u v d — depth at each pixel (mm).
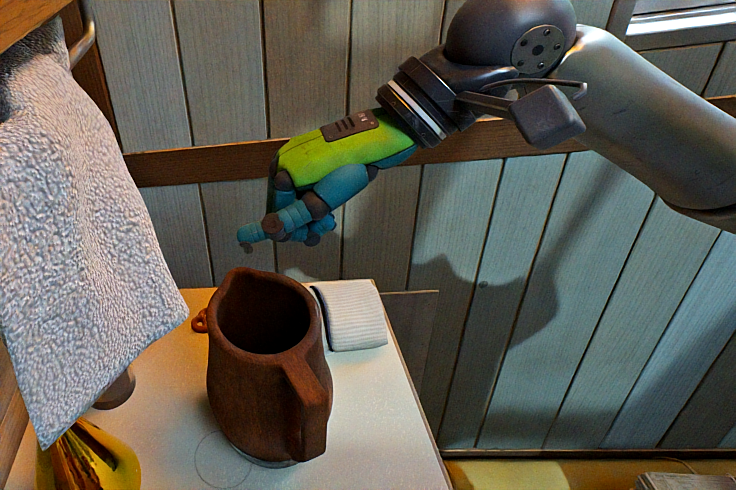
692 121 323
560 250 816
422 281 877
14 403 561
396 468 472
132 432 544
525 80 280
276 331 525
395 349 586
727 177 339
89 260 219
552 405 1035
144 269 251
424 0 622
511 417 1068
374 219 811
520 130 250
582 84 244
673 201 375
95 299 223
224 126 742
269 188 386
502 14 297
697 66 639
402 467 472
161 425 546
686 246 791
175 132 753
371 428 509
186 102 729
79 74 709
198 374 597
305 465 486
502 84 295
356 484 465
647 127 323
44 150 186
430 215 799
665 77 321
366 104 703
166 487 488
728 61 632
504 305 893
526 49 296
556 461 1078
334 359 587
